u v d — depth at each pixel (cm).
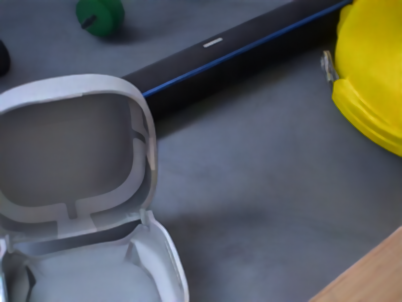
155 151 32.9
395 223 35.7
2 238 35.6
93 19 44.0
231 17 45.7
